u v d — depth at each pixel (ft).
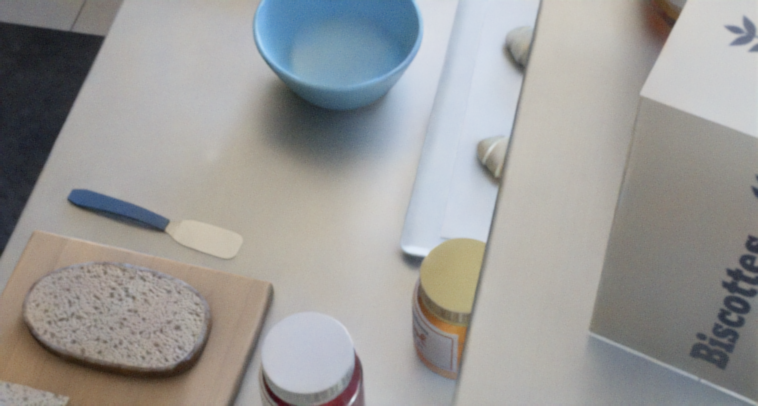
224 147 3.640
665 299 1.352
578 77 1.709
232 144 3.645
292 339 2.907
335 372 2.856
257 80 3.780
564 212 1.585
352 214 3.494
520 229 1.572
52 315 3.220
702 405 1.430
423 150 3.565
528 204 1.593
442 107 3.675
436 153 3.590
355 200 3.521
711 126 1.113
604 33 1.753
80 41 7.830
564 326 1.493
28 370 3.181
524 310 1.507
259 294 3.288
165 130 3.681
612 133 1.653
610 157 1.631
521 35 3.748
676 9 1.693
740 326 1.323
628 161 1.204
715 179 1.163
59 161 3.628
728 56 1.143
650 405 1.432
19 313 3.276
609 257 1.345
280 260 3.416
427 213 3.473
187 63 3.826
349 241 3.444
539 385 1.450
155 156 3.628
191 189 3.558
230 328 3.233
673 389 1.442
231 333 3.225
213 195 3.544
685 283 1.311
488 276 1.535
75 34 7.878
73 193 3.547
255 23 3.615
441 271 3.000
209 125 3.687
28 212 3.529
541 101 1.687
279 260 3.416
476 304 1.514
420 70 3.784
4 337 3.237
